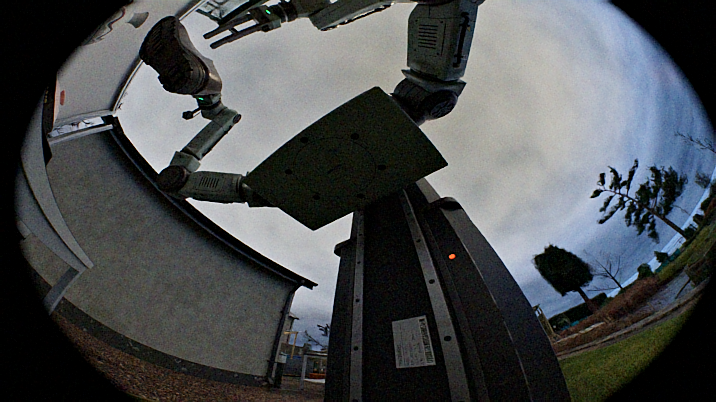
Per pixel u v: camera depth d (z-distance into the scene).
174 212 1.820
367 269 0.201
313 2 0.164
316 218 0.301
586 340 0.959
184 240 1.765
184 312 1.173
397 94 0.296
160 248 1.416
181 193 0.323
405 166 0.247
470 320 0.095
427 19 0.130
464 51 0.175
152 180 1.541
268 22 0.177
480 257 0.142
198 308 1.350
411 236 0.209
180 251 1.634
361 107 0.198
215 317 1.432
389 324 0.124
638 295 1.947
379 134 0.220
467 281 0.124
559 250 8.903
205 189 0.337
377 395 0.063
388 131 0.217
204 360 0.856
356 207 0.288
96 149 0.882
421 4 0.110
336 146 0.229
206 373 0.712
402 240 0.212
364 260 0.215
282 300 2.439
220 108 0.400
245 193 0.365
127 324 0.529
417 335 0.103
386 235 0.237
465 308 0.105
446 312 0.107
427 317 0.114
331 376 0.091
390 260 0.194
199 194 0.332
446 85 0.234
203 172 0.346
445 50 0.167
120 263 0.880
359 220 0.303
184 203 1.814
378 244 0.230
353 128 0.214
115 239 0.946
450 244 0.167
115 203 1.083
